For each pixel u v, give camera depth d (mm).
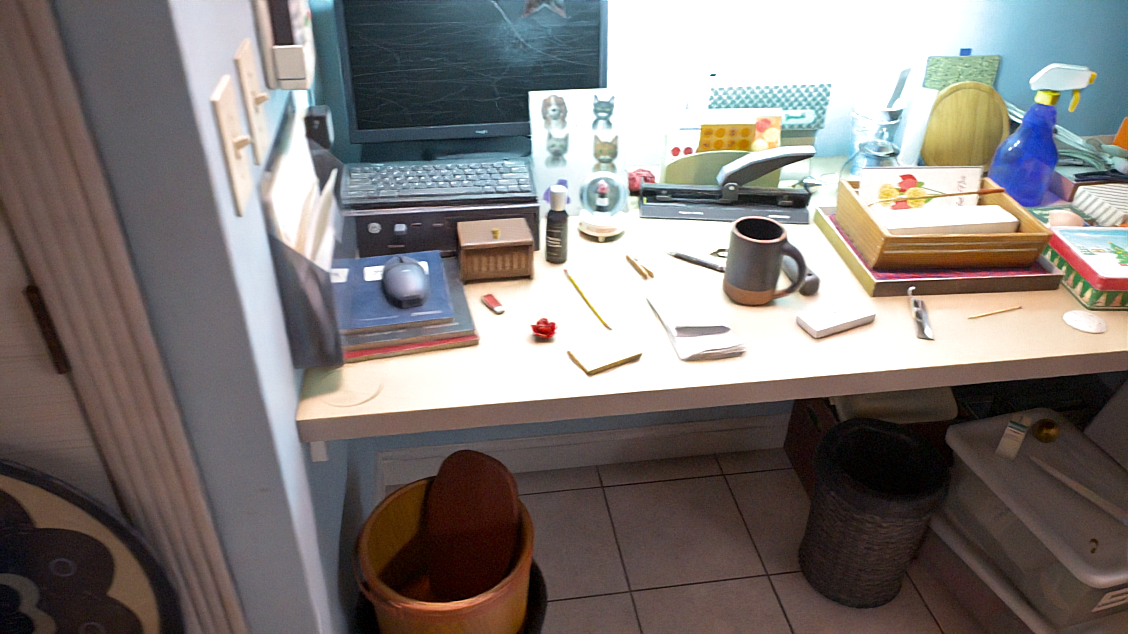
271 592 1018
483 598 1185
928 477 1652
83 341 768
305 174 1125
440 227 1293
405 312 1147
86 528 887
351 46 1300
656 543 1886
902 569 1719
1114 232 1329
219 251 752
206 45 721
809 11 1532
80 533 889
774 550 1877
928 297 1263
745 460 2117
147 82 661
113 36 638
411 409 1021
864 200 1394
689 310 1195
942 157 1595
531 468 2062
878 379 1116
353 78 1322
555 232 1284
